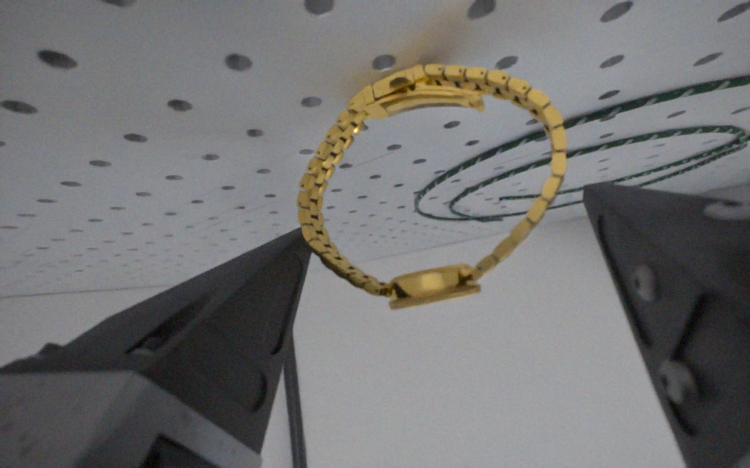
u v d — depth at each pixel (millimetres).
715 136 196
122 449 51
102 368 60
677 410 57
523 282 496
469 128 137
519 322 496
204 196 170
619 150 195
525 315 493
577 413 454
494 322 515
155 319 74
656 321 58
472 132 142
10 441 52
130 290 516
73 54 74
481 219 346
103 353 65
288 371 707
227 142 120
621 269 72
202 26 71
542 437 474
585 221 459
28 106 91
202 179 149
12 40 69
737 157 254
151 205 172
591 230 455
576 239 464
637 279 59
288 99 100
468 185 222
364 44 82
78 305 463
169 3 65
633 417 423
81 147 110
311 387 698
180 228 223
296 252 103
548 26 86
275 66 85
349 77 94
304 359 712
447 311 555
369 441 619
